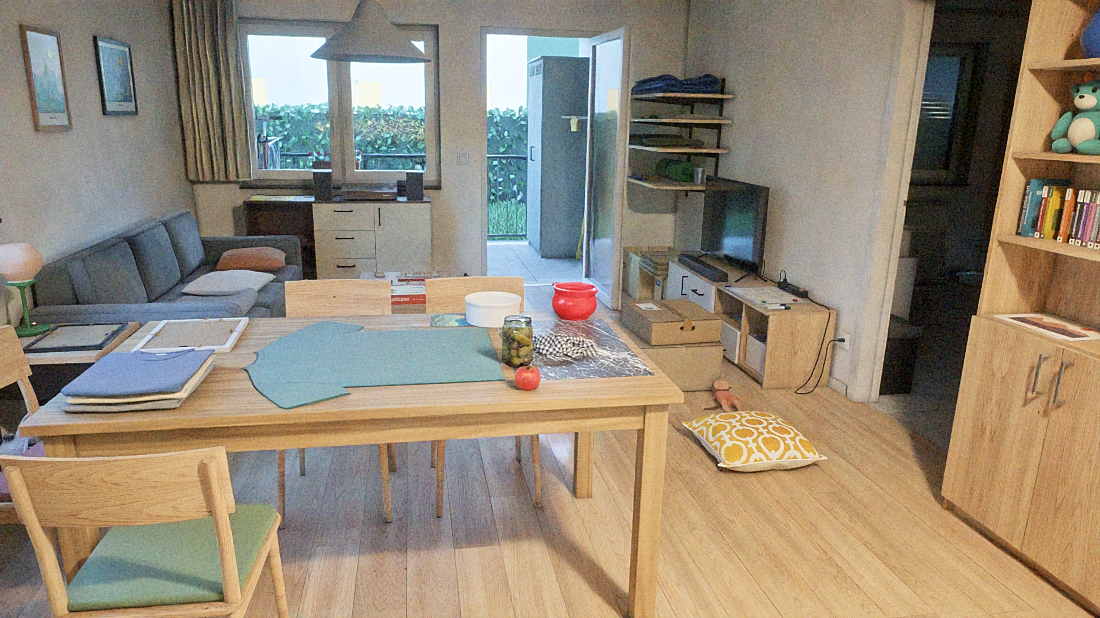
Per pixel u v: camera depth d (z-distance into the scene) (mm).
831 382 4180
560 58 7327
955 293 6610
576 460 2879
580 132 7566
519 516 2769
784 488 3025
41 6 3480
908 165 3657
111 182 4239
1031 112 2502
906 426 3672
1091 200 2341
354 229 5722
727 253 5061
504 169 12411
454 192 6200
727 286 4600
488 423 1927
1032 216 2542
